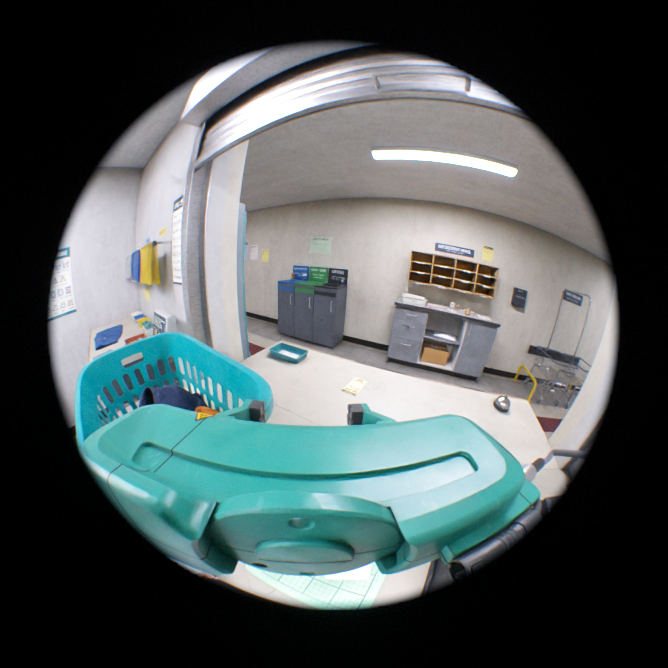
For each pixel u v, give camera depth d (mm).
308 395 689
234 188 593
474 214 2022
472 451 62
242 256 1282
